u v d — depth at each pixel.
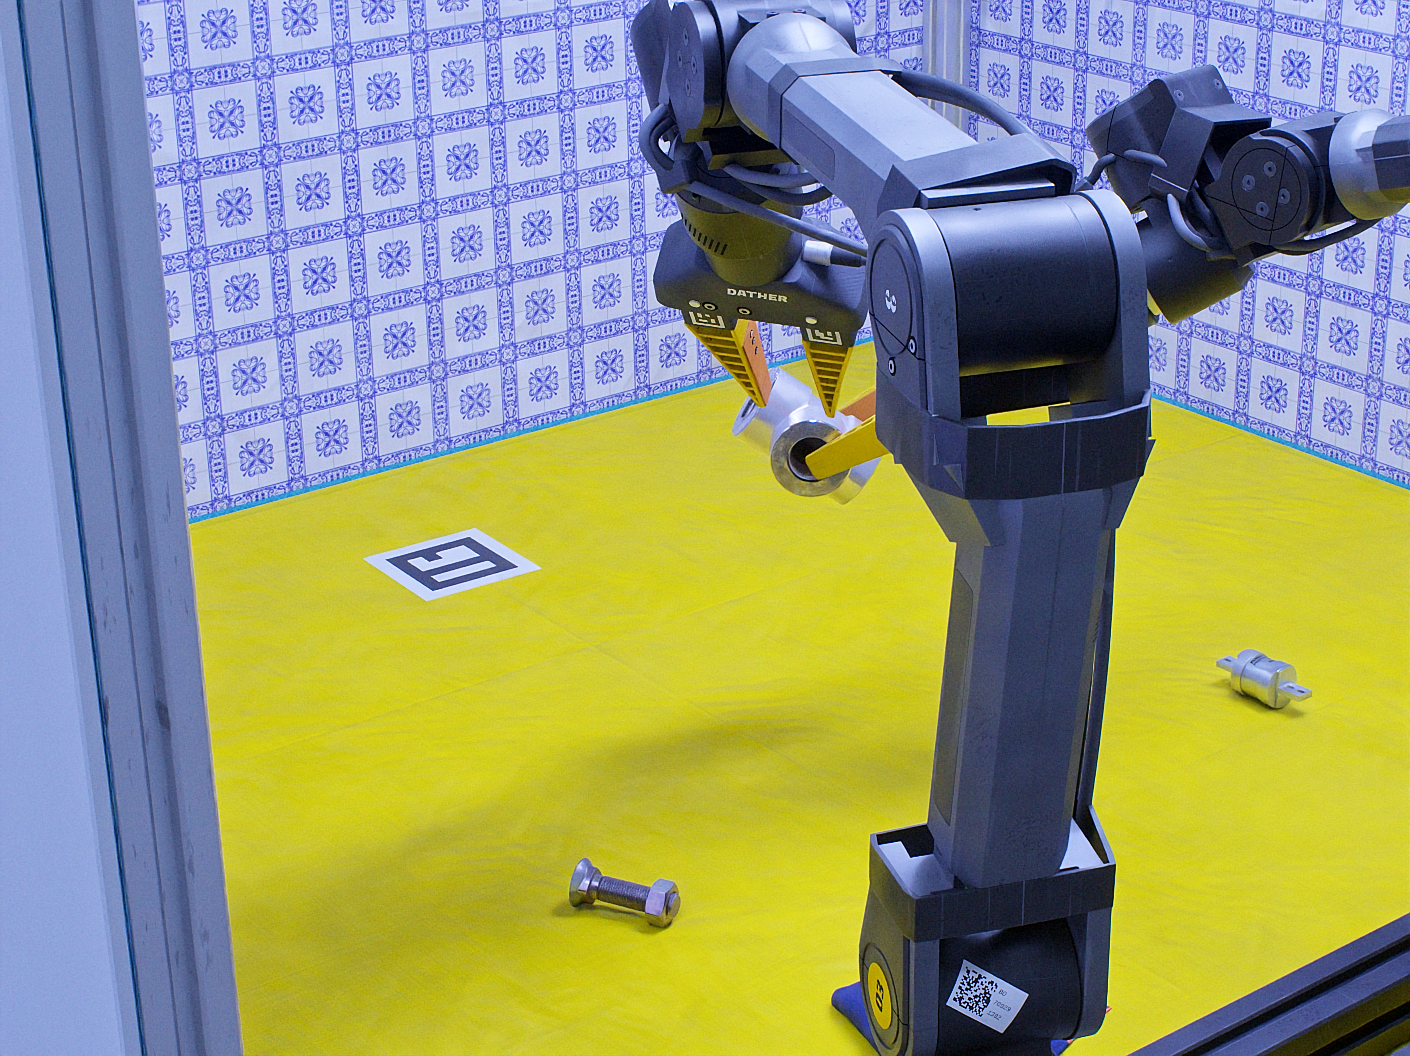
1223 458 2.006
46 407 0.629
